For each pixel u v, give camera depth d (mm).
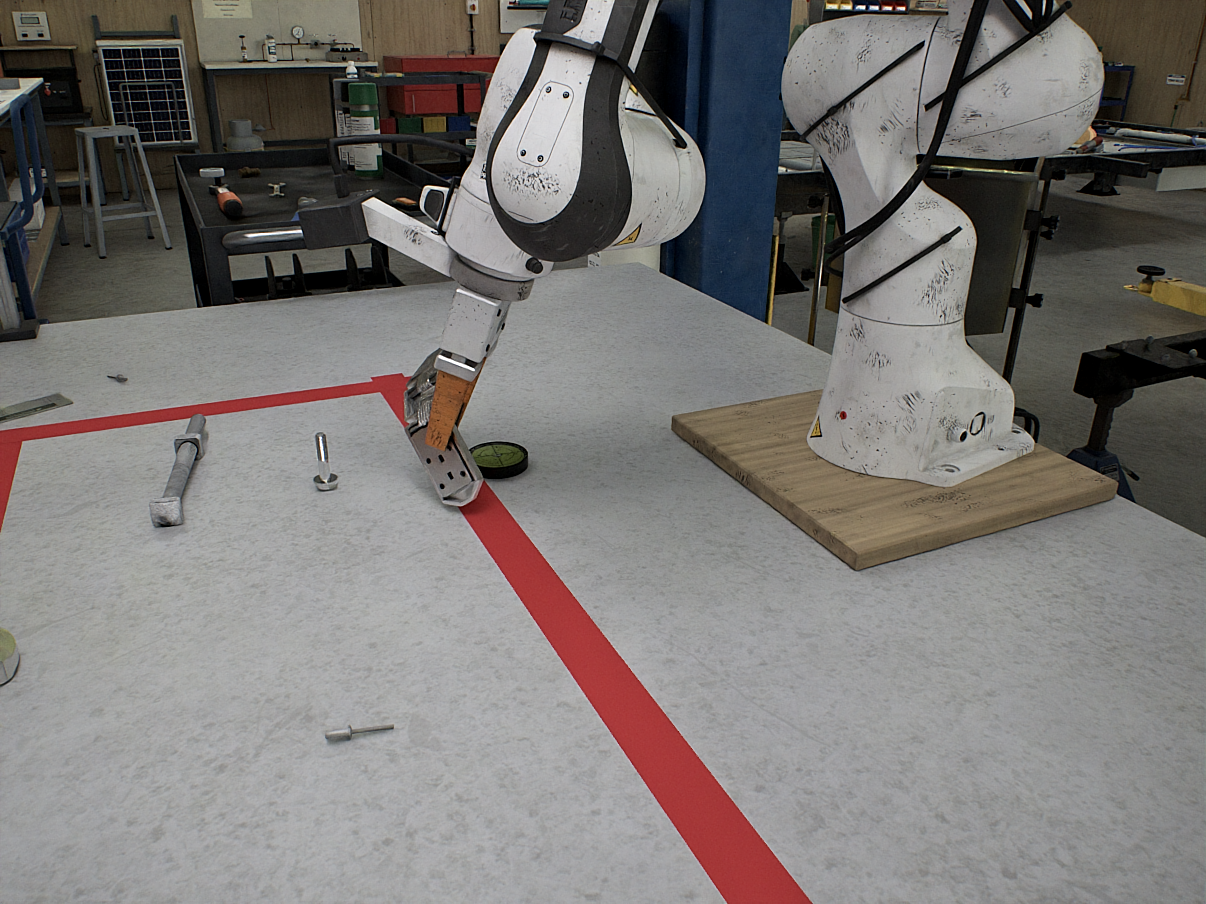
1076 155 5090
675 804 513
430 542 769
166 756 542
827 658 634
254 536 775
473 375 741
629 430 983
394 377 1121
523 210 568
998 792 523
